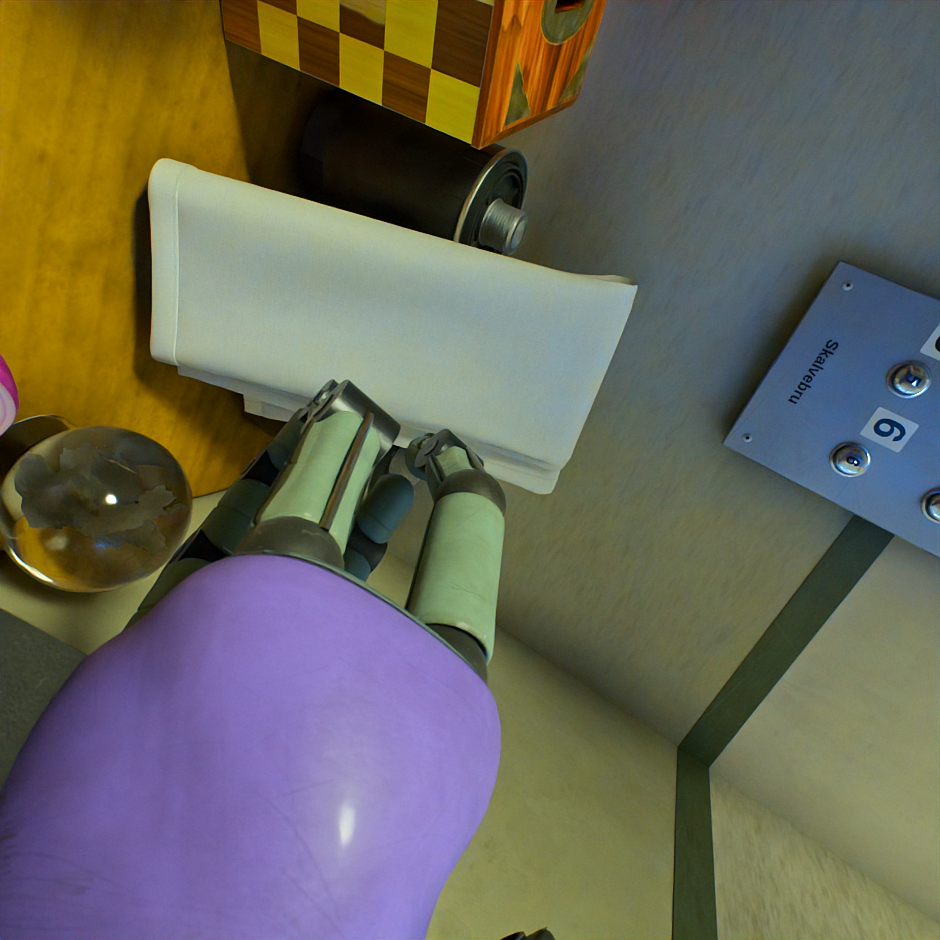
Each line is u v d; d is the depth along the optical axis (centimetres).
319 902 6.0
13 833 6.5
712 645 39.4
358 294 27.4
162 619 7.9
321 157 31.7
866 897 36.0
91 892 5.9
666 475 38.9
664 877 30.7
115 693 7.4
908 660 35.1
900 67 31.1
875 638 35.6
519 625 44.6
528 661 42.7
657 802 35.5
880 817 37.0
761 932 30.2
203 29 25.3
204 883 5.9
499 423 30.7
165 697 7.1
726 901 31.0
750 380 36.1
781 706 38.3
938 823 35.8
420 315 27.9
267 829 6.2
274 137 31.5
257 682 7.0
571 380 29.7
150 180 24.7
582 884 28.1
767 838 36.9
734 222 35.2
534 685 40.5
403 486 19.8
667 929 28.0
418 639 8.7
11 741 7.4
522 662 42.3
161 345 28.5
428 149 29.7
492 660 41.0
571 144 38.0
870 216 32.6
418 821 6.9
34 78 21.0
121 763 6.7
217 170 29.5
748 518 37.3
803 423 33.5
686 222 36.1
